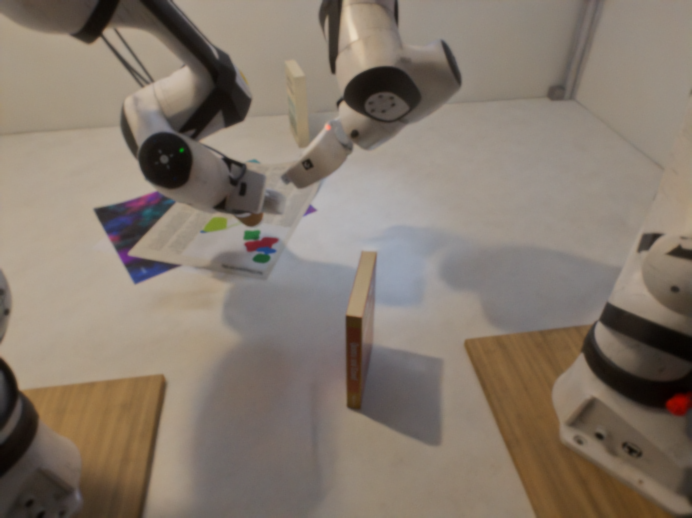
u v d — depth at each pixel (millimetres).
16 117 1429
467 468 650
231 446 679
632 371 572
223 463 660
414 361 787
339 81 631
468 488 630
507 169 1253
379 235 1046
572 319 852
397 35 625
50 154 1351
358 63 599
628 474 614
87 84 1398
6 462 523
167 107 651
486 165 1270
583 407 630
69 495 603
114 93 1424
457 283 927
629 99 1343
